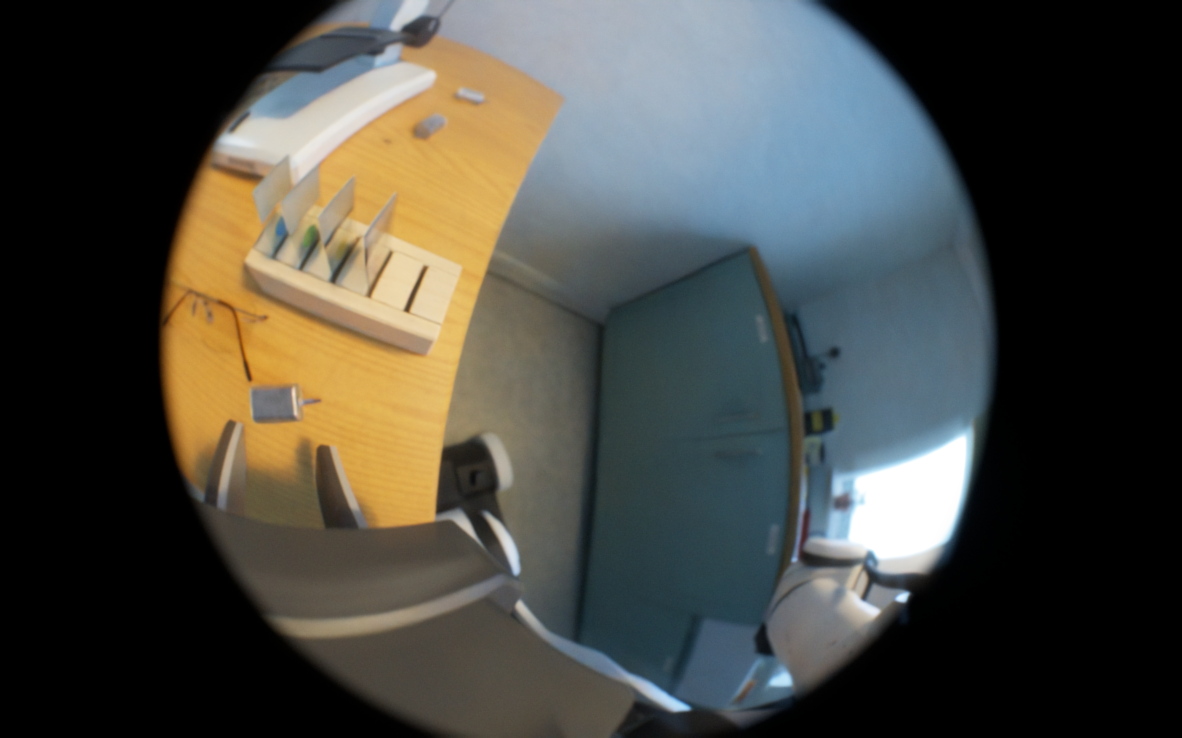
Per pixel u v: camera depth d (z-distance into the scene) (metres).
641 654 0.441
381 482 0.099
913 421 0.367
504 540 0.257
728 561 0.478
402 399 0.122
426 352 0.131
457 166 0.182
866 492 0.483
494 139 0.222
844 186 0.396
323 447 0.059
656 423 0.876
